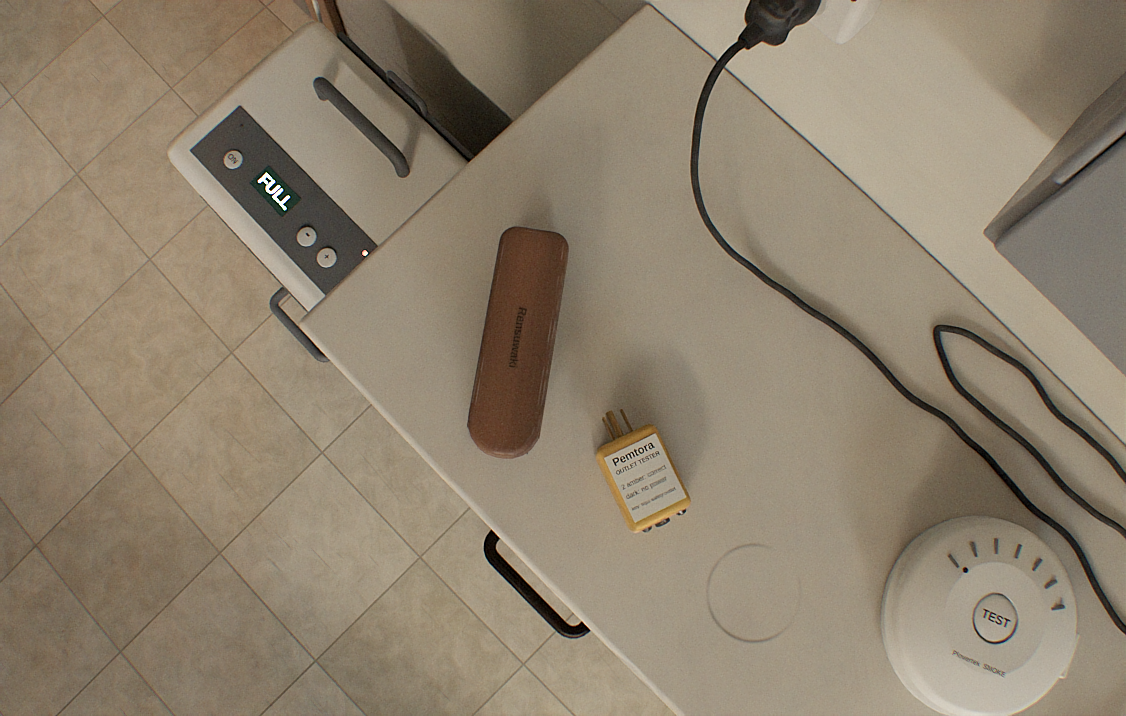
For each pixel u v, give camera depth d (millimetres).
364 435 1534
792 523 620
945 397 641
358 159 1095
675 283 657
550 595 1479
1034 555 584
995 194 559
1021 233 394
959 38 486
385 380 639
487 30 1006
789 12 475
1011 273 605
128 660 1444
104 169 1637
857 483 627
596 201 670
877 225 669
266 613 1466
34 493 1503
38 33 1702
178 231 1610
